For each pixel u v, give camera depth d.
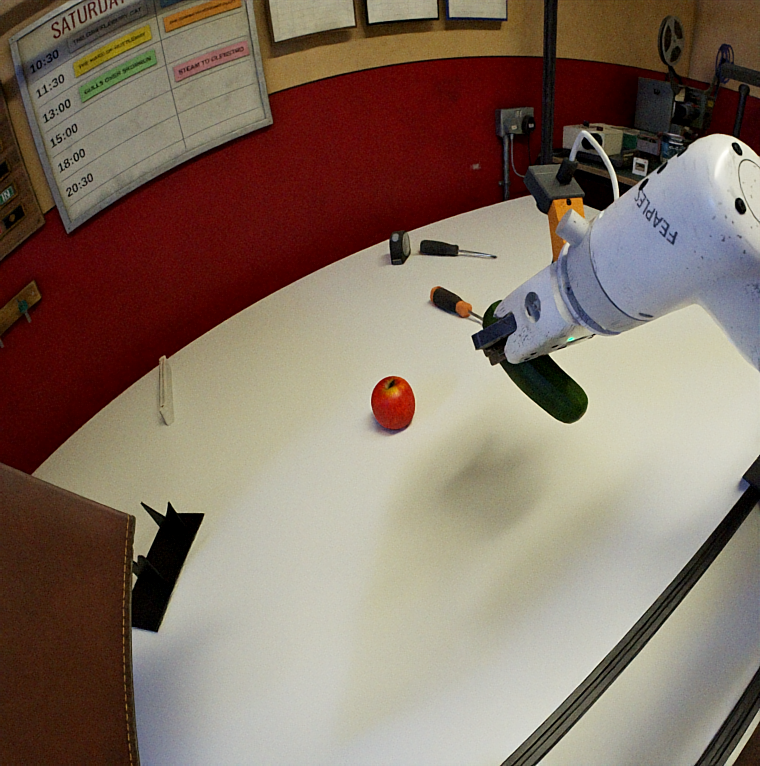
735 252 0.167
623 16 1.017
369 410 0.632
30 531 0.160
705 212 0.161
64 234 0.484
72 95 0.311
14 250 0.399
